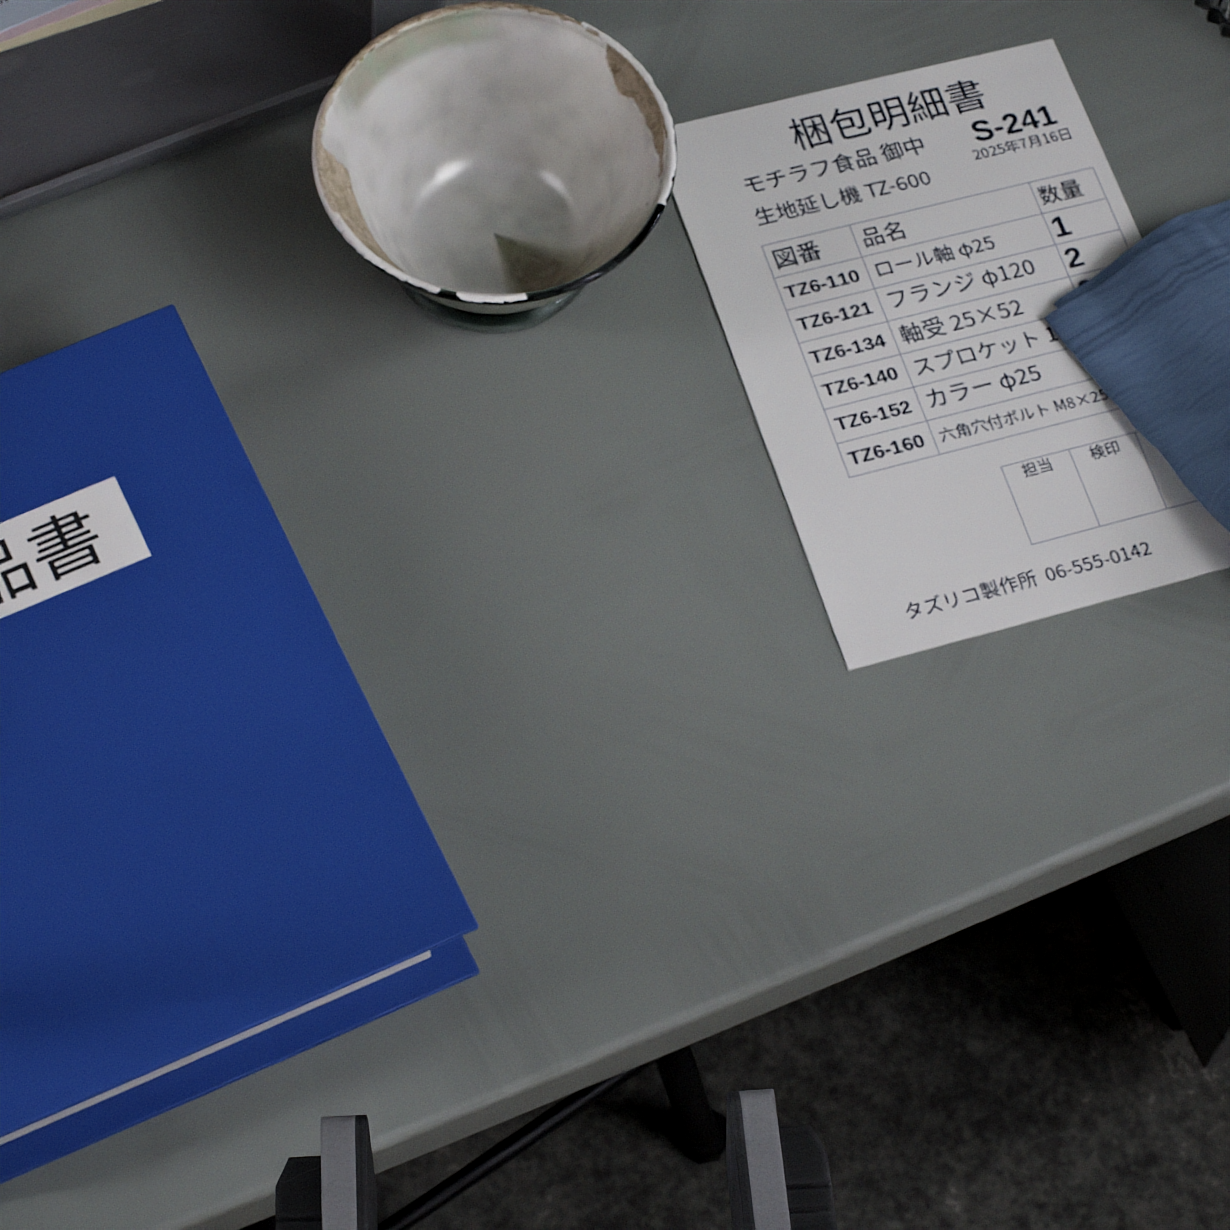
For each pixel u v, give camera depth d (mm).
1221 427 1064
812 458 1074
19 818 963
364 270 1100
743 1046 1741
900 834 1018
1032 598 1055
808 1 1156
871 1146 1719
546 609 1048
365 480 1066
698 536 1061
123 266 1098
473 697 1034
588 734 1030
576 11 1150
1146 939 1669
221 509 1010
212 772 972
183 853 960
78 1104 962
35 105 1121
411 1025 986
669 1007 991
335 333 1089
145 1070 931
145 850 960
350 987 983
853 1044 1744
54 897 953
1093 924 1778
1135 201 1124
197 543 1004
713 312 1098
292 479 1065
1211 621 1054
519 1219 1696
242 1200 961
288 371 1083
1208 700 1042
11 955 944
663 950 999
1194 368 1078
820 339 1094
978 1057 1743
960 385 1088
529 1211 1698
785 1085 1733
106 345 1034
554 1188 1704
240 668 987
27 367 1029
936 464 1075
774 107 1134
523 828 1015
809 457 1074
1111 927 1777
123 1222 956
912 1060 1741
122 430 1021
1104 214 1120
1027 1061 1743
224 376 1081
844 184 1121
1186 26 1157
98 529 1005
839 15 1153
